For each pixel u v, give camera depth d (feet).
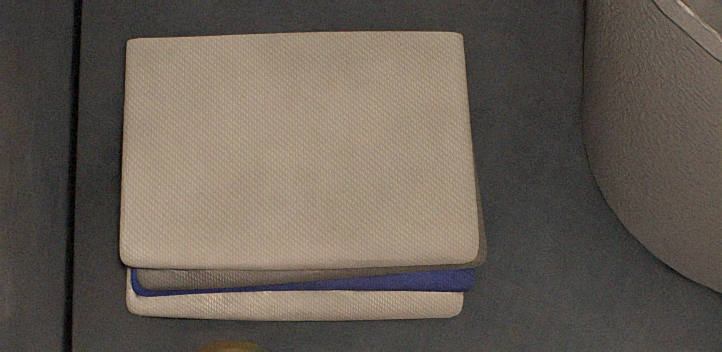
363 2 3.186
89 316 2.906
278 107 2.769
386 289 2.820
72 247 3.013
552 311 2.916
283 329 2.898
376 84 2.788
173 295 2.849
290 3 3.184
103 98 3.091
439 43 2.825
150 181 2.708
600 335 2.898
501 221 2.989
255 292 2.852
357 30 3.159
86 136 3.057
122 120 3.072
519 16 3.177
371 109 2.768
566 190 3.017
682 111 2.439
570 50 3.145
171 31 3.155
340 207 2.694
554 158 3.045
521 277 2.943
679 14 2.187
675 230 2.794
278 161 2.729
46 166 2.615
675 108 2.451
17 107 2.269
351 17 3.171
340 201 2.698
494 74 3.120
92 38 3.148
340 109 2.768
